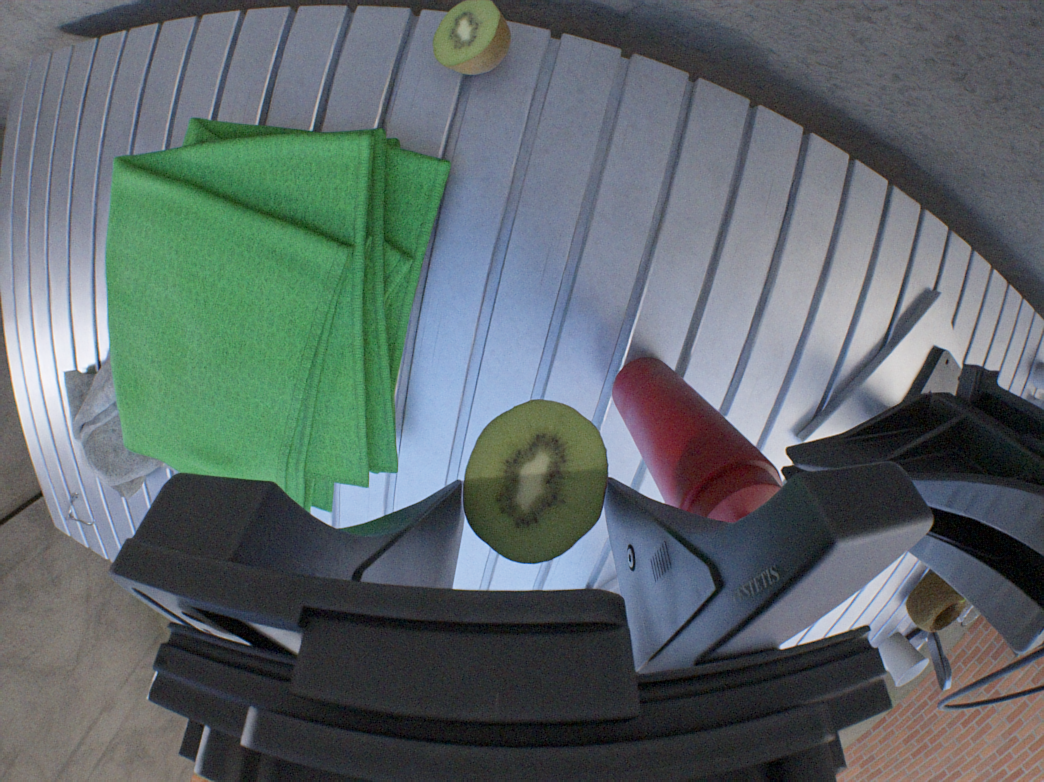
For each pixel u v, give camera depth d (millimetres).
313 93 238
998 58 100
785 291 293
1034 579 63
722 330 304
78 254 264
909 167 294
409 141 256
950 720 1661
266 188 211
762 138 252
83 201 247
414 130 253
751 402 325
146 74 216
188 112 233
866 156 325
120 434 299
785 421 332
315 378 255
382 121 257
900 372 303
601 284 292
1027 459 73
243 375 247
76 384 281
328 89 248
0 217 234
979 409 110
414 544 91
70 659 905
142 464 304
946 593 383
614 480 141
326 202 218
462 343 306
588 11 261
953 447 110
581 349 309
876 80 200
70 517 381
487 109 249
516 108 249
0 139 482
